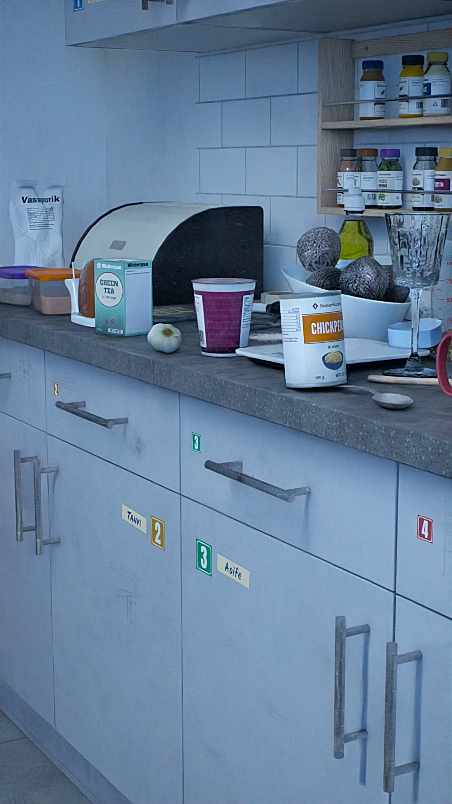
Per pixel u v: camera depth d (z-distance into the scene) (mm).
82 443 2130
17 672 2517
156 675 1965
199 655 1834
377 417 1363
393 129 2281
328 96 2342
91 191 3337
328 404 1438
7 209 3231
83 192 3326
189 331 2074
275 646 1647
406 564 1390
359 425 1373
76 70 3265
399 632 1412
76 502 2176
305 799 1617
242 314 1778
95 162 3330
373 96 2255
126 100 3206
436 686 1363
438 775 1375
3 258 3246
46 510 2300
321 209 2366
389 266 1939
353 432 1383
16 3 3160
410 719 1409
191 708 1871
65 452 2198
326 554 1524
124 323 2001
